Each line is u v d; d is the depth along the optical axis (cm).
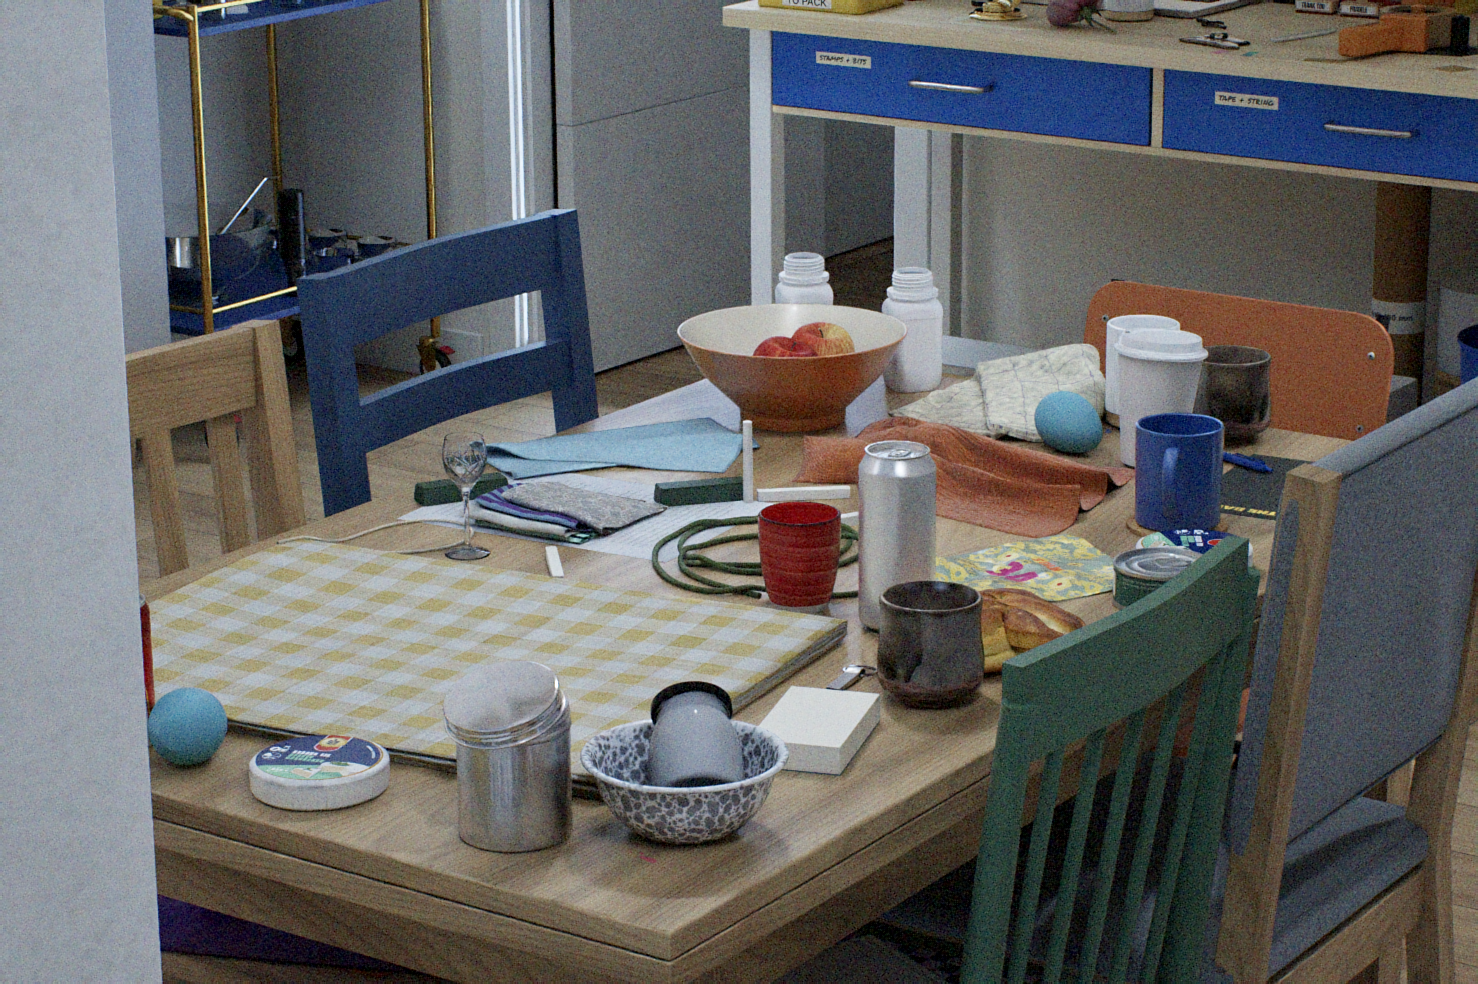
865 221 793.6
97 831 86.1
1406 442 295.9
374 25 674.4
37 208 81.1
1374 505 291.8
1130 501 334.8
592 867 248.1
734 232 713.6
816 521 305.6
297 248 647.1
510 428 647.8
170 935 310.0
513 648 291.3
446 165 672.4
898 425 356.1
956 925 311.0
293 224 645.6
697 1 691.0
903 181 611.4
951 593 282.6
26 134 80.5
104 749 85.8
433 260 356.4
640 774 258.7
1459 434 304.8
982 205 605.2
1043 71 518.3
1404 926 326.1
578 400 373.4
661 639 292.0
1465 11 530.6
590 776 260.2
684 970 239.1
